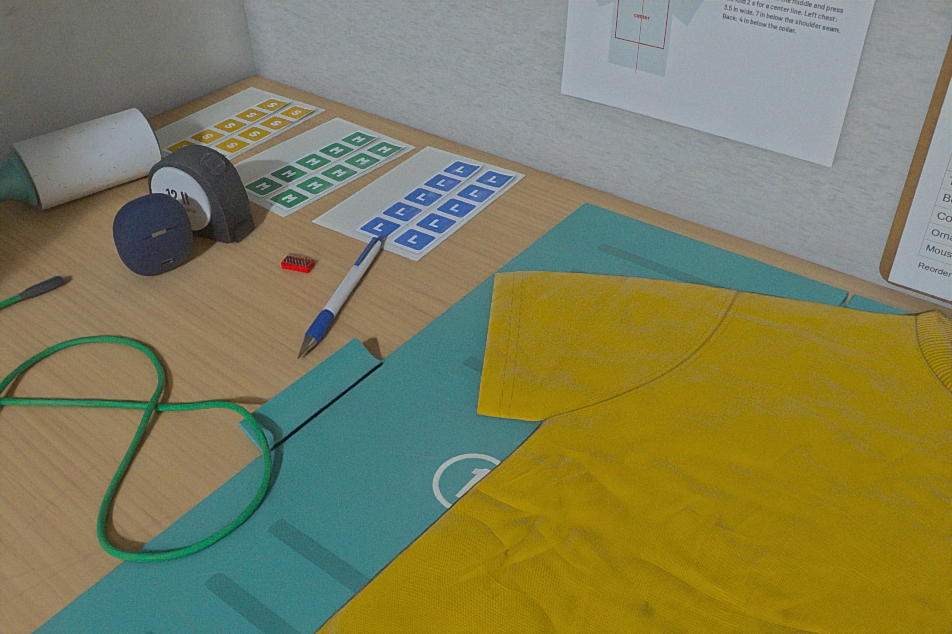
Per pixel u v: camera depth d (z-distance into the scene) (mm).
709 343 547
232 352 568
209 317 598
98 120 724
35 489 478
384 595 407
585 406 504
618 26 641
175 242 628
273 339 577
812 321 563
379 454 484
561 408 504
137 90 842
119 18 801
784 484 455
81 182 709
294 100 883
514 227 682
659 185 691
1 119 750
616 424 492
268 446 478
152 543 439
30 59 751
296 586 417
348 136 814
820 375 521
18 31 735
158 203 611
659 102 649
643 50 638
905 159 562
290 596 412
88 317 601
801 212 626
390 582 413
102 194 738
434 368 541
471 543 429
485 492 456
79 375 553
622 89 663
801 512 440
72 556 442
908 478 456
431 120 814
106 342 579
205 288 626
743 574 411
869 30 537
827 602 398
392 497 459
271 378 546
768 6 566
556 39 683
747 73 597
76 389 542
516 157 771
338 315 597
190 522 449
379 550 432
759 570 413
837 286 611
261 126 835
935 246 566
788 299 585
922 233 567
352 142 804
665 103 647
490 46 728
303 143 805
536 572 415
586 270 622
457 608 400
